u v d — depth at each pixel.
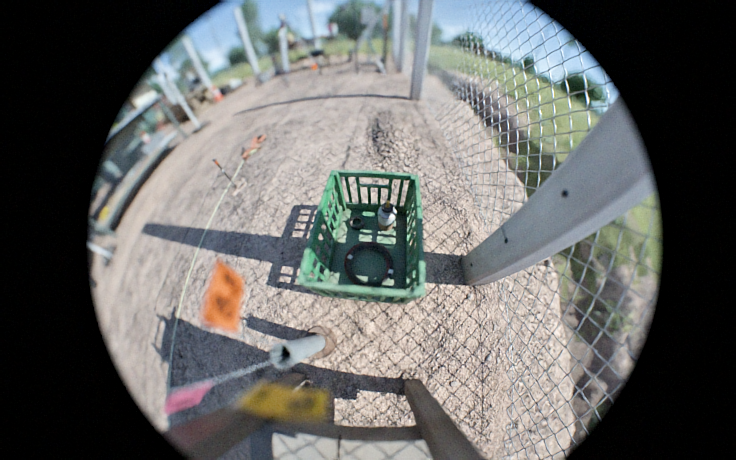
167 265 0.595
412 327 0.519
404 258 0.623
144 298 0.490
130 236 0.697
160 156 1.411
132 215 0.822
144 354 0.351
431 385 0.428
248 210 0.747
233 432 0.125
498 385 0.403
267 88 2.180
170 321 0.464
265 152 0.991
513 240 0.341
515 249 0.333
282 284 0.582
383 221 0.607
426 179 0.826
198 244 0.658
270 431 0.191
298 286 0.580
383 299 0.487
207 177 0.921
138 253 0.623
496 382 0.409
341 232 0.673
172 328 0.451
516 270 0.405
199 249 0.645
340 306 0.552
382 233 0.670
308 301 0.557
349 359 0.473
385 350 0.487
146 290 0.513
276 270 0.606
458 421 0.359
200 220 0.732
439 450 0.132
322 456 0.176
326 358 0.472
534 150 1.246
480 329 0.504
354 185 0.802
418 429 0.235
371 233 0.670
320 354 0.469
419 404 0.274
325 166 0.876
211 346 0.449
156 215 0.783
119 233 0.721
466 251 0.643
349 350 0.486
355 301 0.560
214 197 0.811
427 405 0.265
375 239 0.658
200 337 0.457
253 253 0.638
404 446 0.190
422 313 0.540
